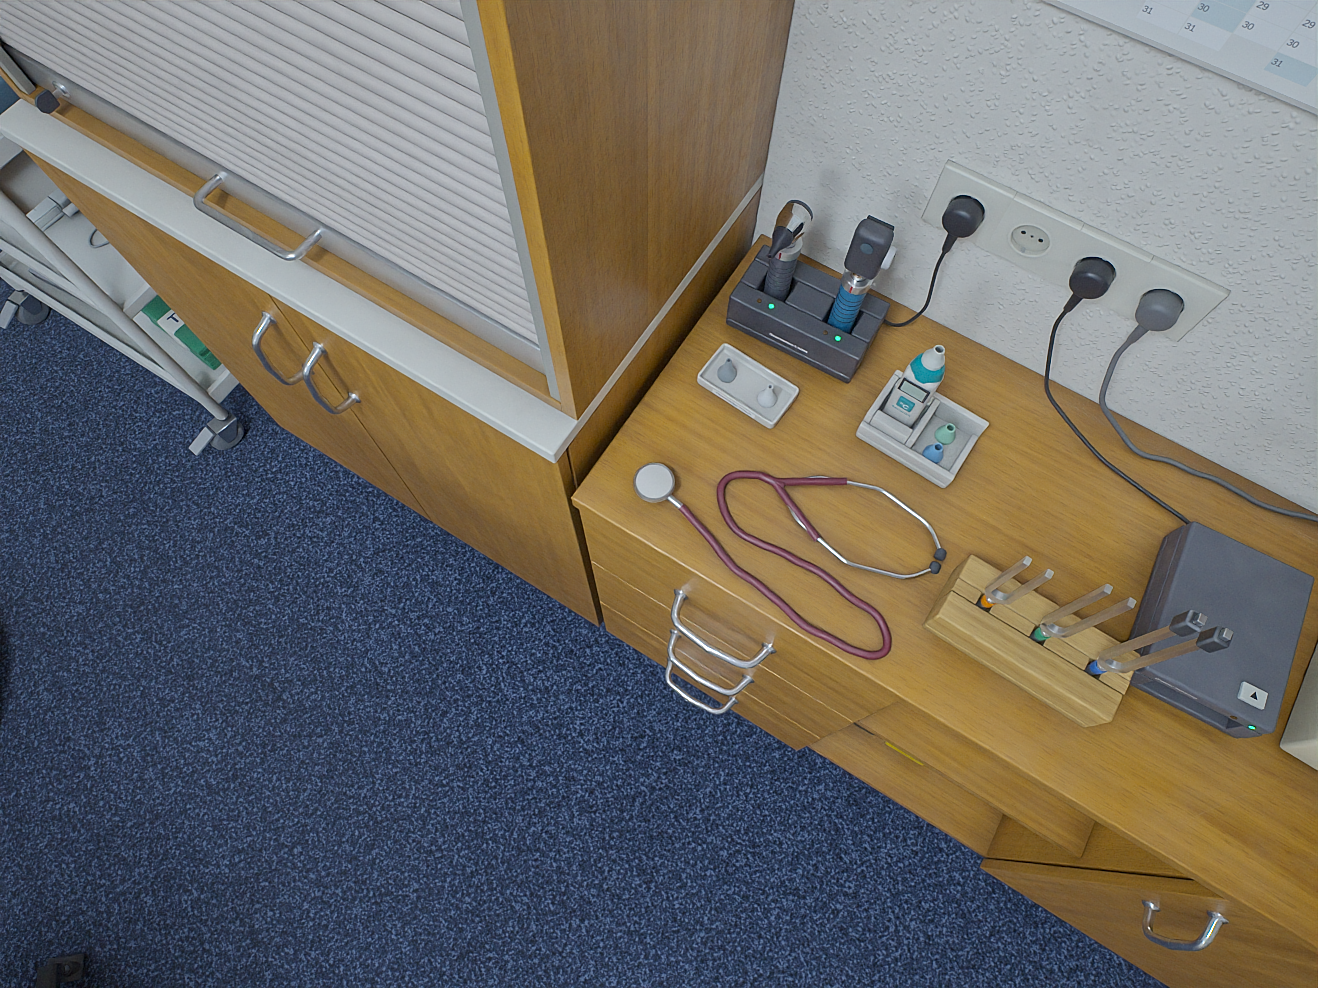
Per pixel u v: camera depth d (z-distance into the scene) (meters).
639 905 1.502
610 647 1.675
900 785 1.493
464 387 0.868
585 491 0.940
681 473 0.951
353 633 1.676
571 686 1.645
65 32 0.817
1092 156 0.748
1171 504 0.948
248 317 1.104
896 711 1.208
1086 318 0.904
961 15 0.710
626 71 0.567
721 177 0.858
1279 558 0.926
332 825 1.542
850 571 0.911
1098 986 1.467
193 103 0.787
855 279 0.885
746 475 0.942
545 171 0.541
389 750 1.593
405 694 1.633
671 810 1.563
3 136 1.099
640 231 0.739
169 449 1.819
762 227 1.075
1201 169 0.704
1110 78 0.684
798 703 1.190
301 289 0.910
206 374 1.721
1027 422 0.983
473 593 1.712
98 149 0.977
